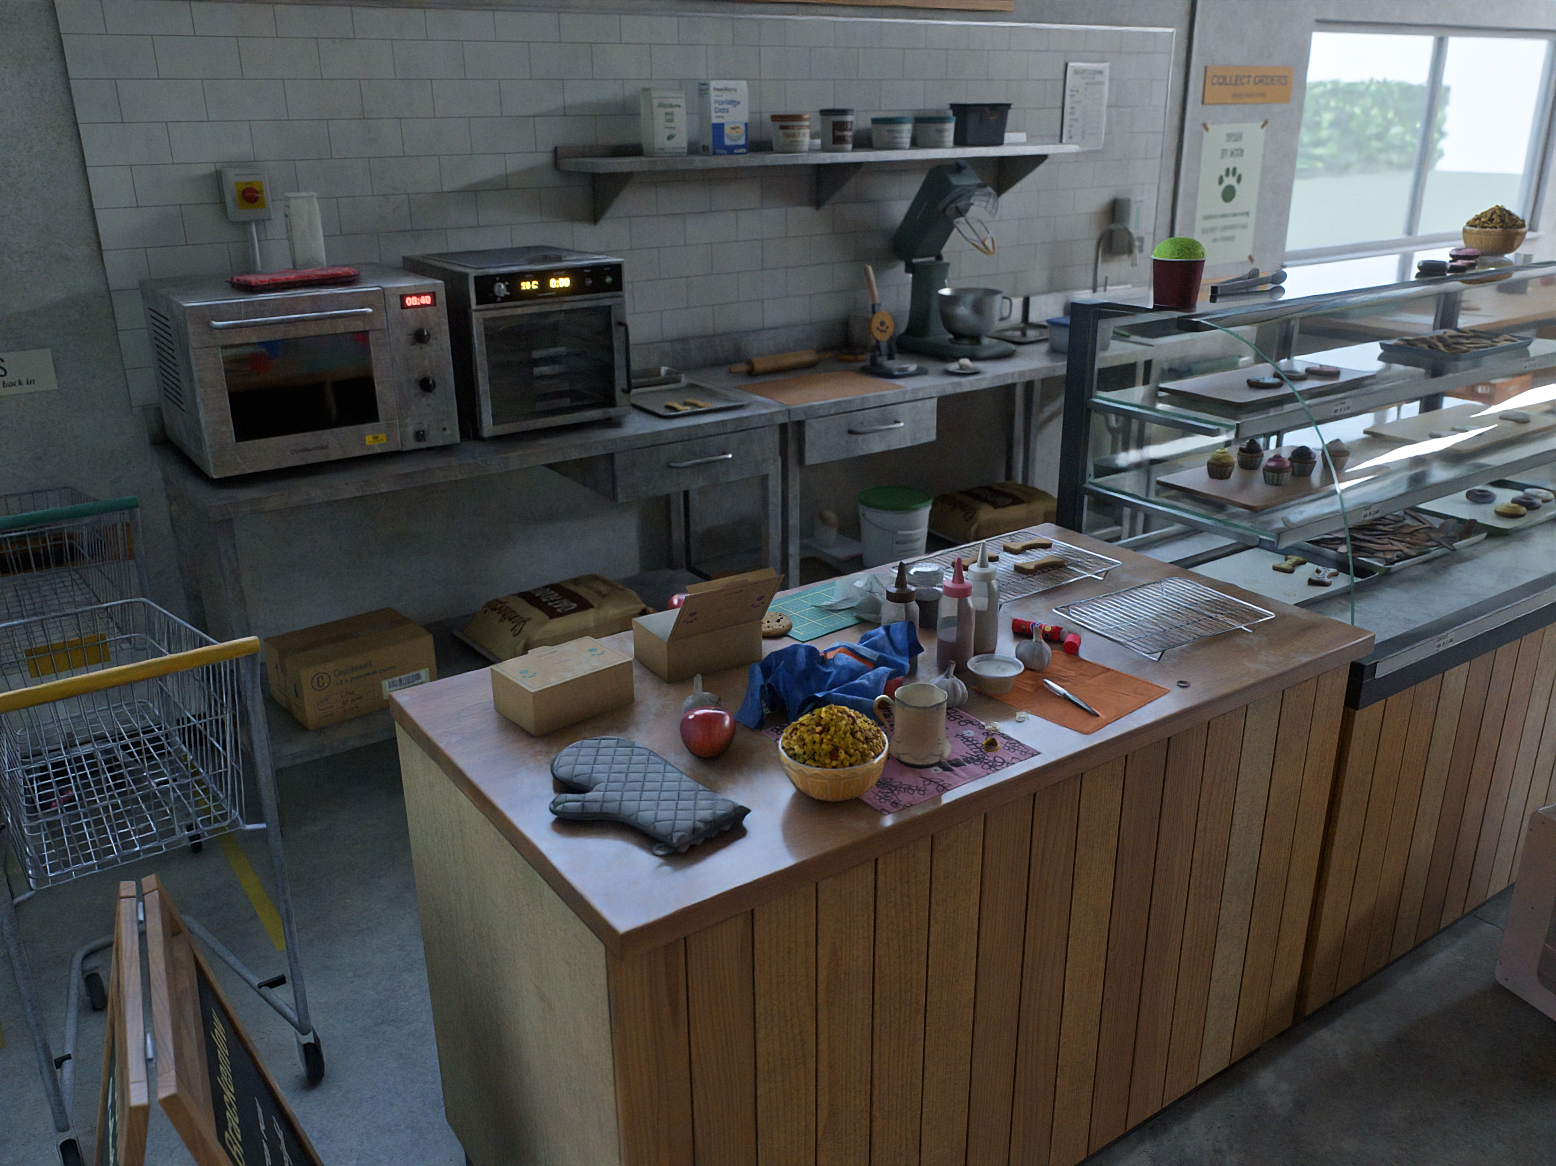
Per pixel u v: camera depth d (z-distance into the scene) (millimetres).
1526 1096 2374
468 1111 2080
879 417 3931
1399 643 2269
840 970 1637
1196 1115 2337
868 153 4122
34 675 2455
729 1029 1552
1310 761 2178
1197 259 2370
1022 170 4723
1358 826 2349
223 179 3309
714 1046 1546
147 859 3163
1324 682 2129
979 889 1755
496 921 1736
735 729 1747
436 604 4026
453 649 3785
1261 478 2592
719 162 3824
